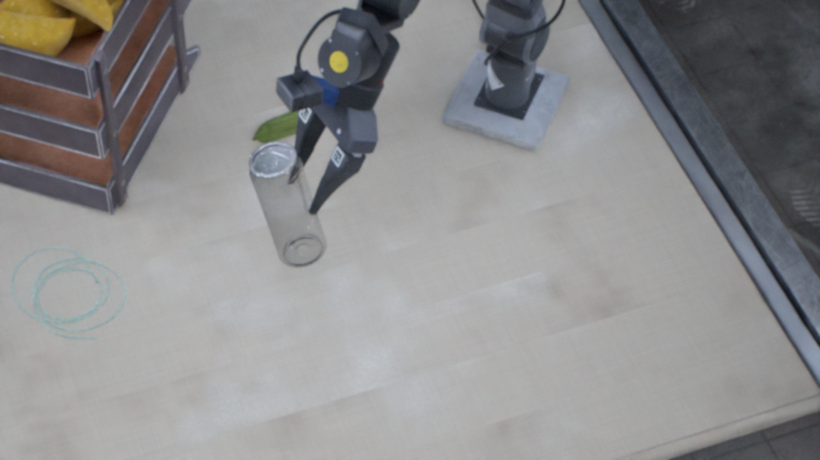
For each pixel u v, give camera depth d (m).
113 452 2.167
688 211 2.370
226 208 2.382
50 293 2.305
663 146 2.435
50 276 2.317
